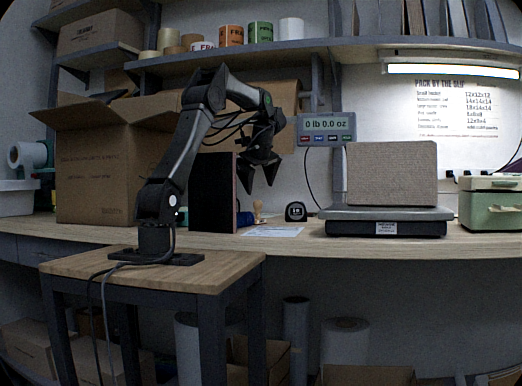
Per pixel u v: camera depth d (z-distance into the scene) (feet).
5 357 4.865
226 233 3.581
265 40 4.932
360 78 5.406
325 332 4.829
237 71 5.882
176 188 2.680
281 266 5.831
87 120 3.882
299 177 5.709
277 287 5.859
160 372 5.567
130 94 5.913
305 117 4.486
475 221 3.228
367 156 3.554
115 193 3.989
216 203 3.611
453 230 3.506
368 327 4.808
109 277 2.165
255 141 3.860
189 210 3.738
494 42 3.967
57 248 4.121
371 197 3.550
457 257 2.835
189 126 2.859
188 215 3.745
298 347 5.059
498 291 4.925
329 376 4.338
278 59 5.271
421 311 5.271
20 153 5.723
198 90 2.967
